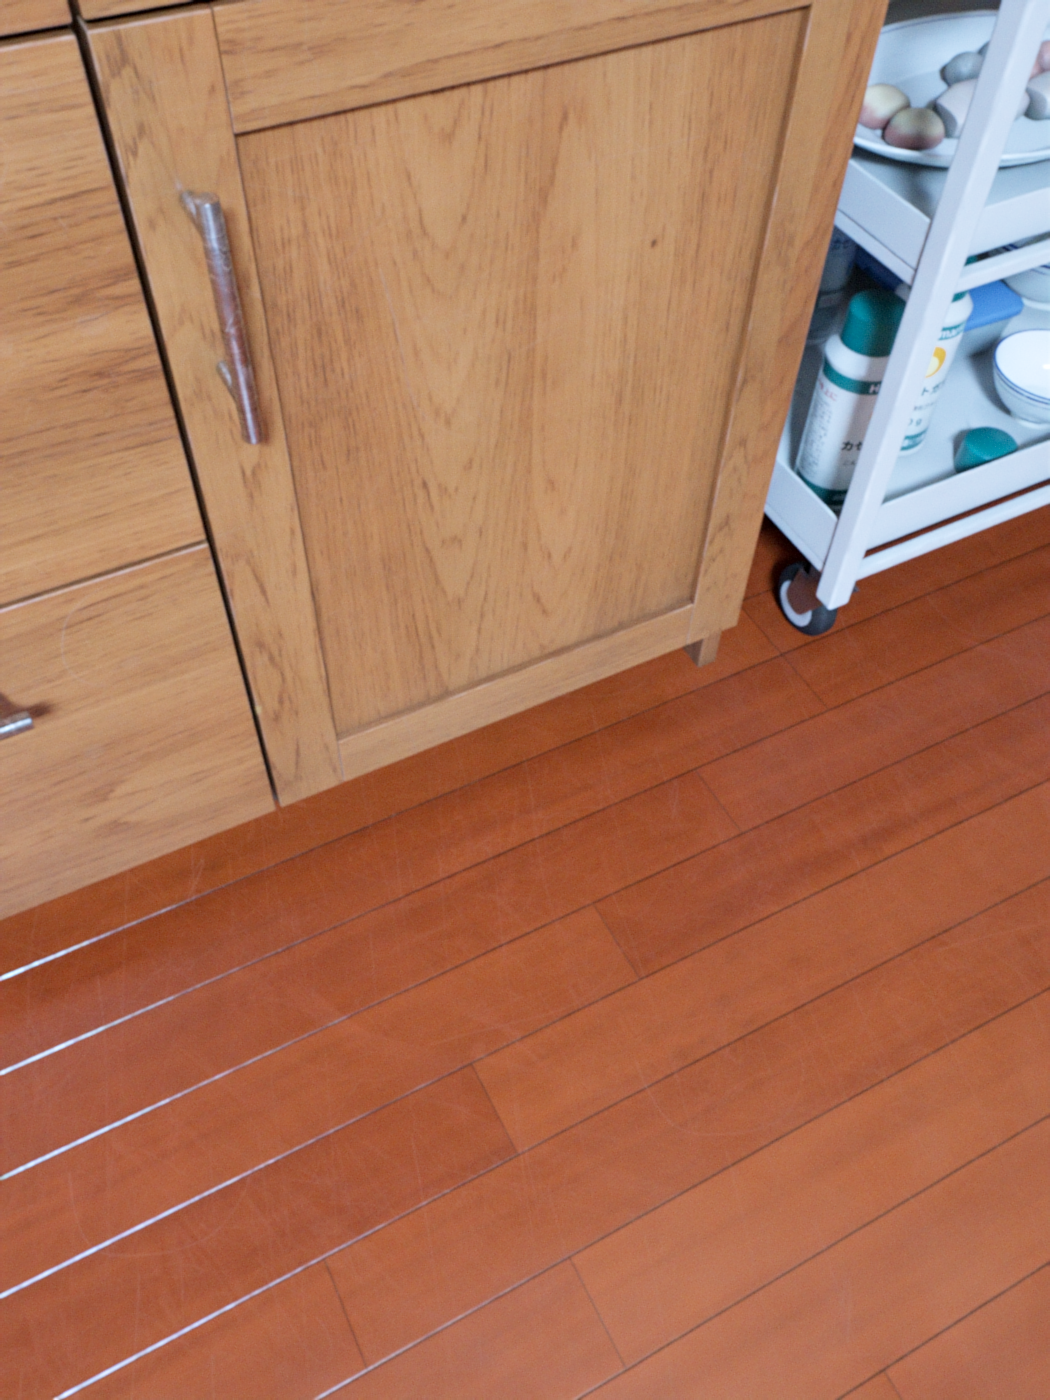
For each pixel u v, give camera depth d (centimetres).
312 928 99.4
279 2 53.8
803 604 116.1
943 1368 80.6
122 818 89.3
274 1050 93.0
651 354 81.7
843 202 89.3
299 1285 82.8
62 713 78.7
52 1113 89.7
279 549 77.3
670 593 103.6
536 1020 94.9
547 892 101.9
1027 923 101.1
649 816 106.8
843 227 90.4
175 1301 82.1
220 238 55.6
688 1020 95.1
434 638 92.7
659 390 84.6
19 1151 88.0
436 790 108.1
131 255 58.9
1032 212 86.3
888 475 97.8
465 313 71.8
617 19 62.1
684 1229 85.6
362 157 61.7
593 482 88.4
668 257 76.2
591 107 65.9
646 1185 87.3
